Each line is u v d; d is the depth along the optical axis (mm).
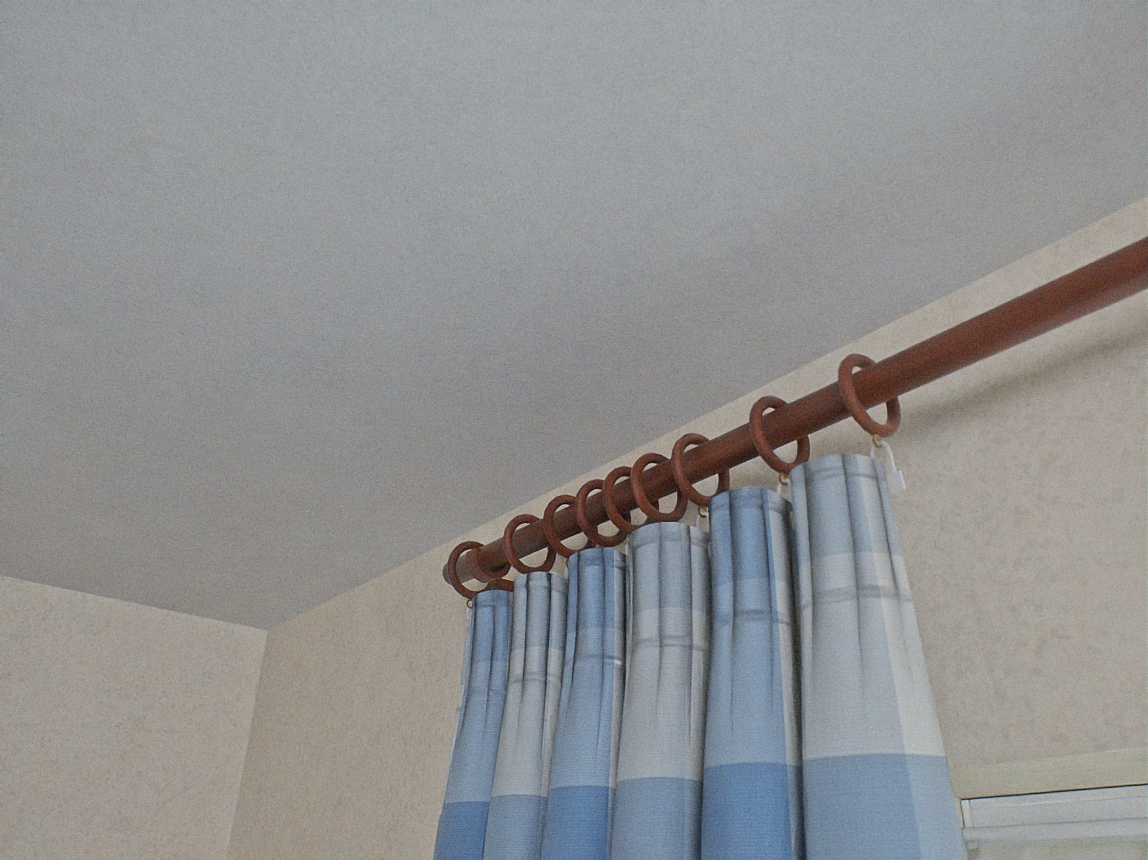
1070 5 494
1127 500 567
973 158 592
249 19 519
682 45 524
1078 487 592
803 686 540
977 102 553
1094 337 615
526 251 688
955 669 619
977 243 664
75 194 649
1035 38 513
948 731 609
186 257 707
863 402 612
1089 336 618
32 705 1360
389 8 510
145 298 756
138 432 966
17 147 611
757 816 526
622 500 771
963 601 629
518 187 629
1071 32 509
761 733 548
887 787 485
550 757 726
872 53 525
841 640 530
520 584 791
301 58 541
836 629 534
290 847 1290
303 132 592
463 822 739
